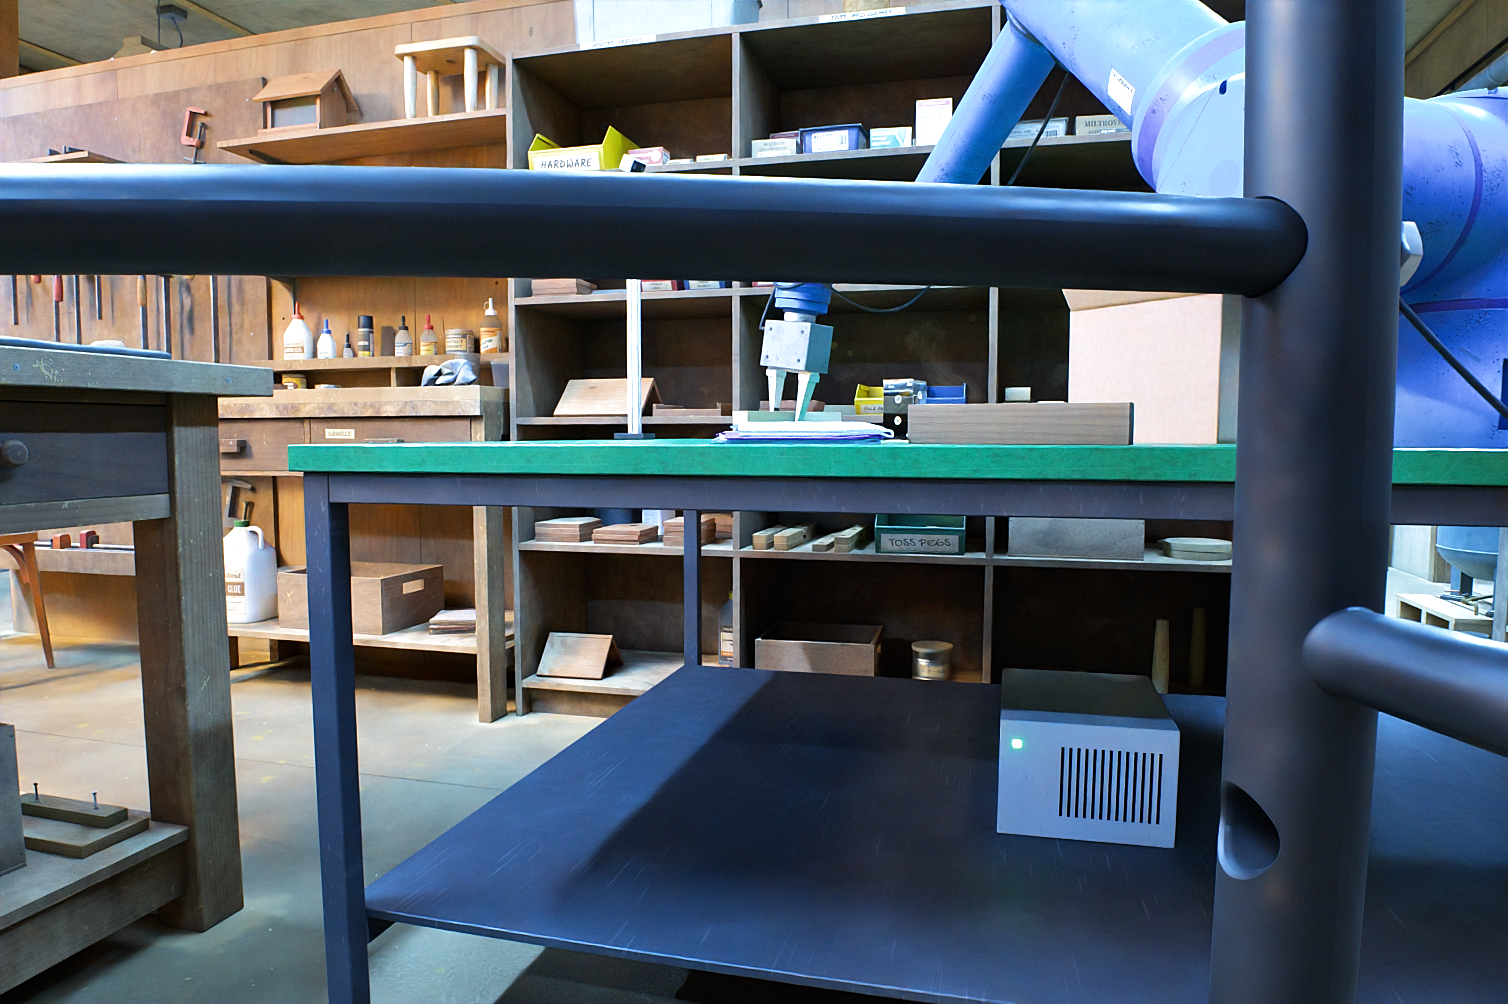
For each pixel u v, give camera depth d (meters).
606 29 2.474
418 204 0.164
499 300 3.033
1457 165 0.692
